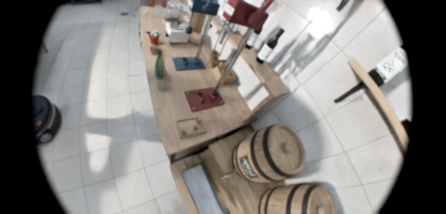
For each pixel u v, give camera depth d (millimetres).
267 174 445
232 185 611
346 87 401
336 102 441
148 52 800
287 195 458
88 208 641
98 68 1395
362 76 240
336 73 425
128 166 1014
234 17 334
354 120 390
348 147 417
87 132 973
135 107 1372
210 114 723
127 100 1371
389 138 273
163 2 1488
